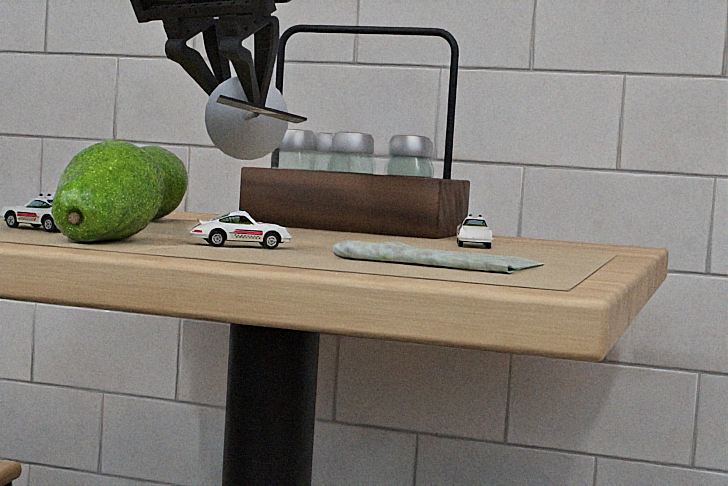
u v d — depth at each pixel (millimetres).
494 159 1311
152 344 1450
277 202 1133
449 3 1317
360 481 1378
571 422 1301
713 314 1250
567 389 1300
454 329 636
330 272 682
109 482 1477
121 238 811
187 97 1418
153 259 695
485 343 631
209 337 1426
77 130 1465
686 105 1247
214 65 990
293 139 1141
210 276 677
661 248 1172
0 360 1515
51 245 742
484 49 1308
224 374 1422
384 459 1368
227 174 1408
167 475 1453
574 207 1288
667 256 1161
